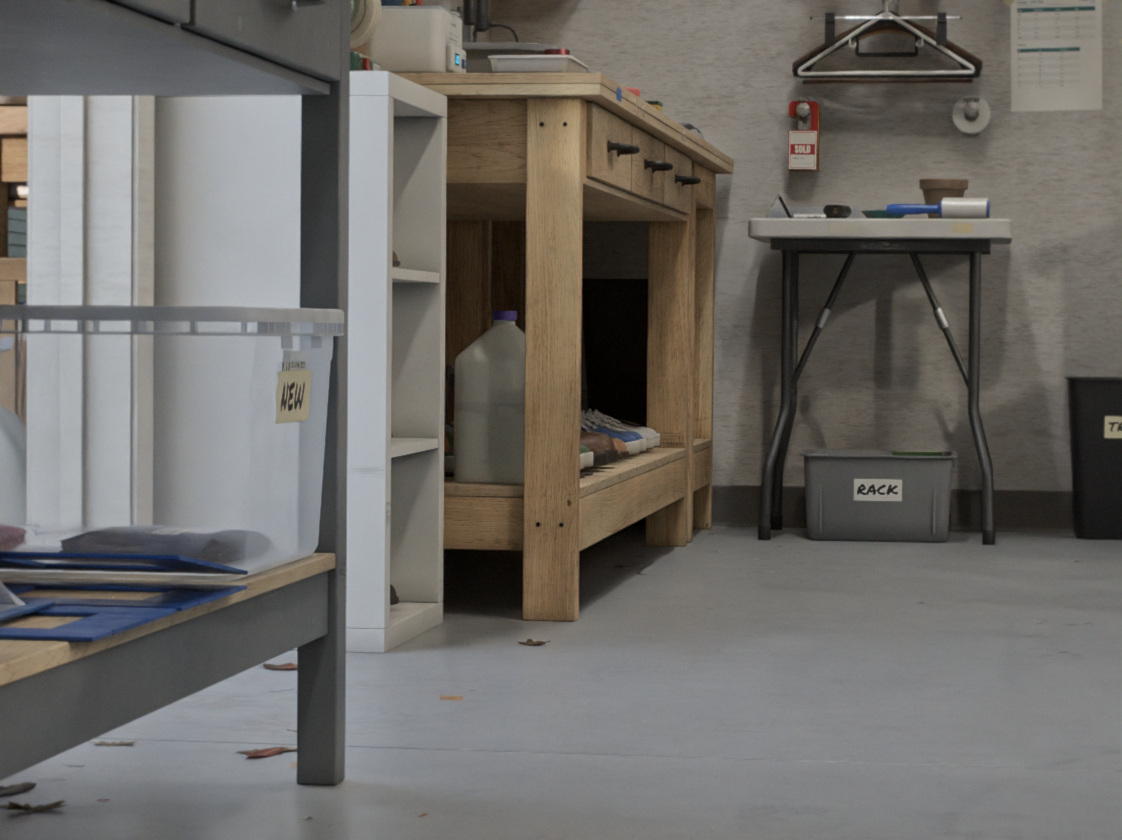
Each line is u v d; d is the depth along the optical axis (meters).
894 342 6.946
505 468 4.799
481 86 4.652
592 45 7.036
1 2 2.142
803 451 6.698
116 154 4.160
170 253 4.249
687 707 3.645
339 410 2.984
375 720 3.497
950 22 6.901
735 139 6.989
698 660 4.164
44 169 4.177
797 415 6.988
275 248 4.224
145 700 2.349
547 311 4.686
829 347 6.970
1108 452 6.651
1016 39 6.877
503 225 6.953
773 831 2.748
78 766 3.112
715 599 5.110
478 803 2.894
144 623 2.255
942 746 3.323
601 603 5.016
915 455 6.739
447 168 4.743
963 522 6.931
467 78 4.654
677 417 6.331
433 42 4.723
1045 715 3.601
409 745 3.291
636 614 4.828
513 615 4.792
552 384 4.689
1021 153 6.885
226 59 2.584
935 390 6.935
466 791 2.968
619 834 2.724
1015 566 5.894
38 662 2.060
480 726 3.453
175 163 4.244
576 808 2.869
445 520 4.762
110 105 4.159
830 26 6.676
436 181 4.605
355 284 4.208
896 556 6.127
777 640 4.443
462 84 4.657
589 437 5.249
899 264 6.938
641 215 6.007
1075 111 6.863
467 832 2.727
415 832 2.724
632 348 6.571
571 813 2.840
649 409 6.340
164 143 4.245
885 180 6.937
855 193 6.949
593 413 6.169
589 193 5.054
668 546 6.345
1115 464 6.651
